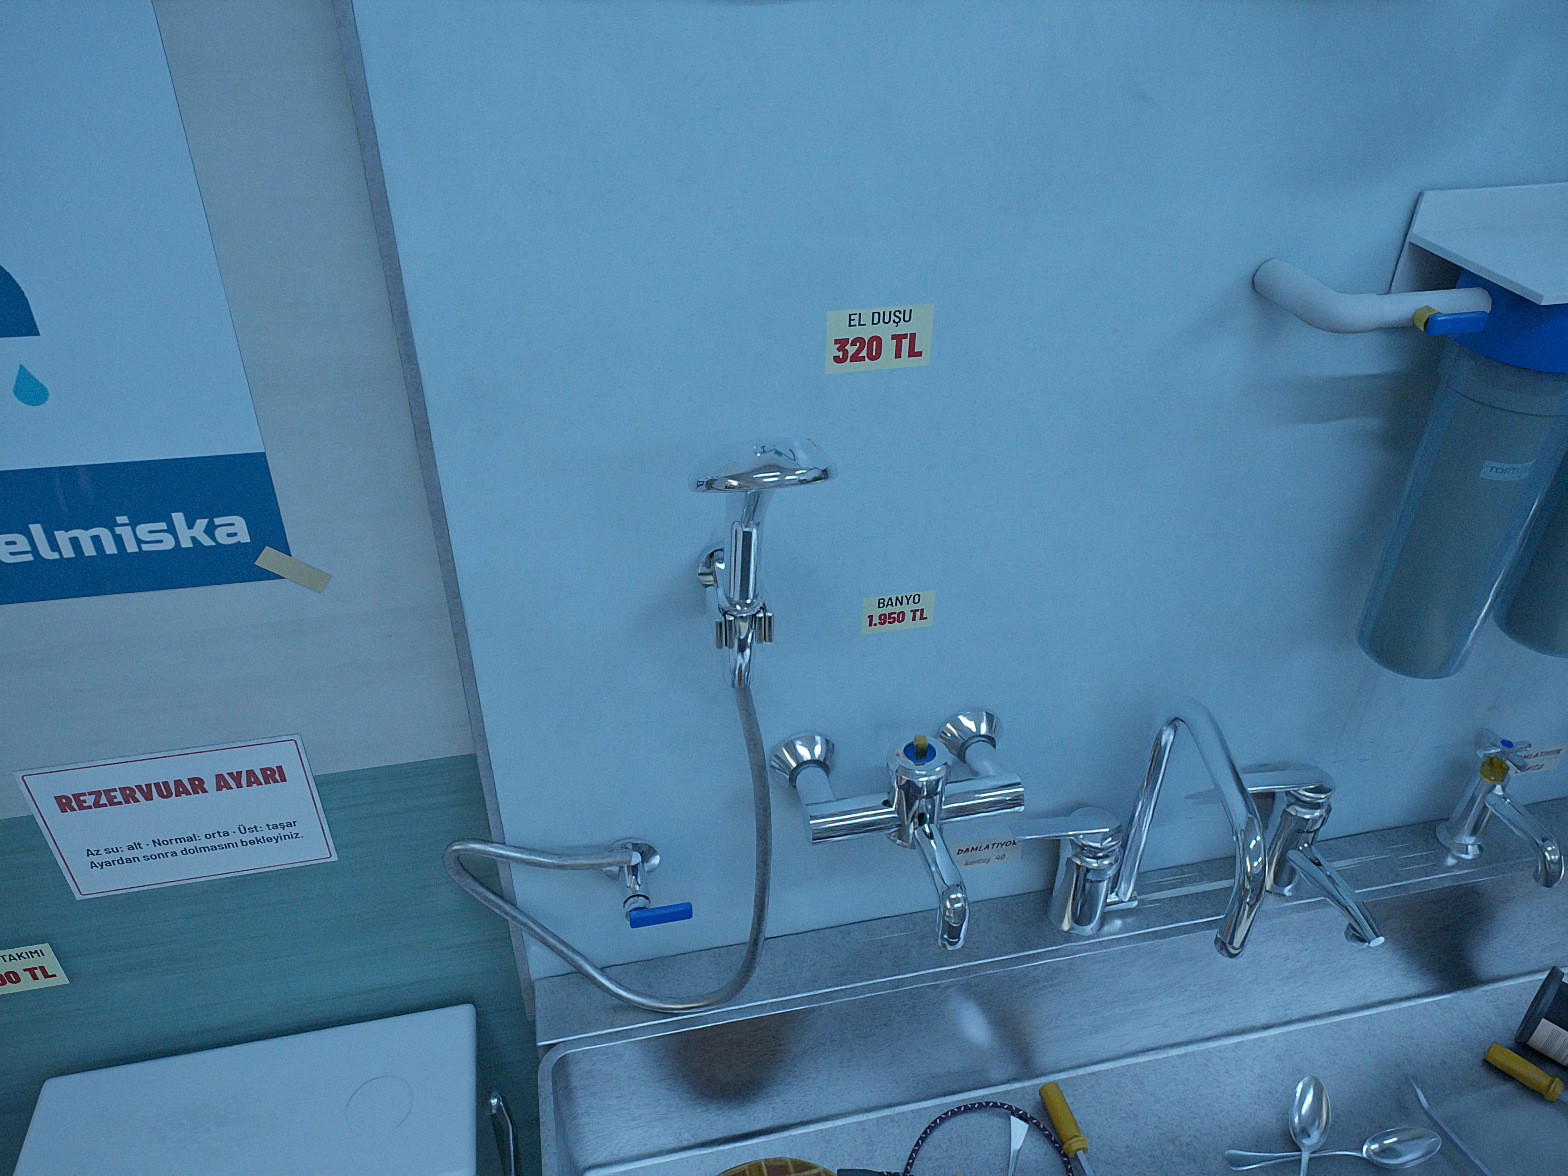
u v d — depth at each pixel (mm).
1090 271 787
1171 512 923
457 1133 1011
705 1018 1036
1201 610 993
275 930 1037
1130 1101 1174
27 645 827
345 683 905
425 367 723
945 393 816
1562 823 1243
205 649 861
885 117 699
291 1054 1072
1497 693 1148
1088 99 720
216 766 920
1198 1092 1183
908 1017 1090
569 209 688
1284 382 876
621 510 812
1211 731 899
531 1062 1226
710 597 800
